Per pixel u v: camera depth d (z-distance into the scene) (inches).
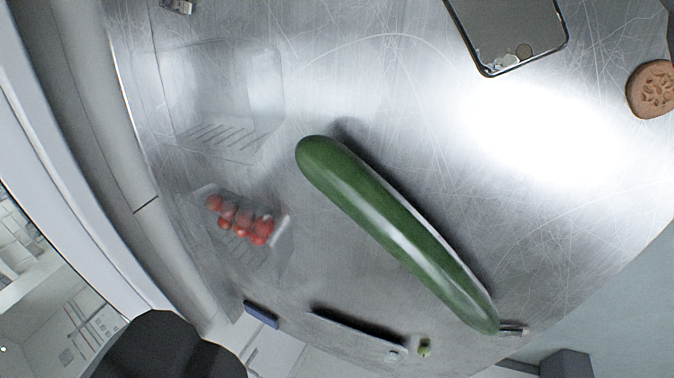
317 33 7.21
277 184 11.91
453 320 12.50
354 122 8.53
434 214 9.26
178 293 17.43
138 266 12.08
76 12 6.51
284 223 13.45
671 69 3.40
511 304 10.14
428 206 9.18
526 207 7.49
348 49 7.16
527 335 10.88
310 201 11.62
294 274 16.33
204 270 19.26
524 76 5.54
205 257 19.05
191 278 18.70
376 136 8.49
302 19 7.10
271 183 12.06
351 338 17.41
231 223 14.61
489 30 5.12
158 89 11.38
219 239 18.53
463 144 7.37
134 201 12.45
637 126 4.59
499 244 8.73
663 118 4.11
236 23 7.97
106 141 9.94
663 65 3.47
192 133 12.62
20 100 5.16
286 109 9.33
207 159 13.30
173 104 12.00
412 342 15.69
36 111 5.77
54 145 6.73
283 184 11.74
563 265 7.91
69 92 7.48
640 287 36.90
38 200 7.77
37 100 5.70
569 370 51.07
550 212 7.16
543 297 9.13
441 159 7.97
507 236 8.40
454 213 8.87
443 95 6.83
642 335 42.12
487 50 5.42
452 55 6.10
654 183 4.95
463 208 8.59
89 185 8.70
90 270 10.96
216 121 11.29
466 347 13.64
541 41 4.69
